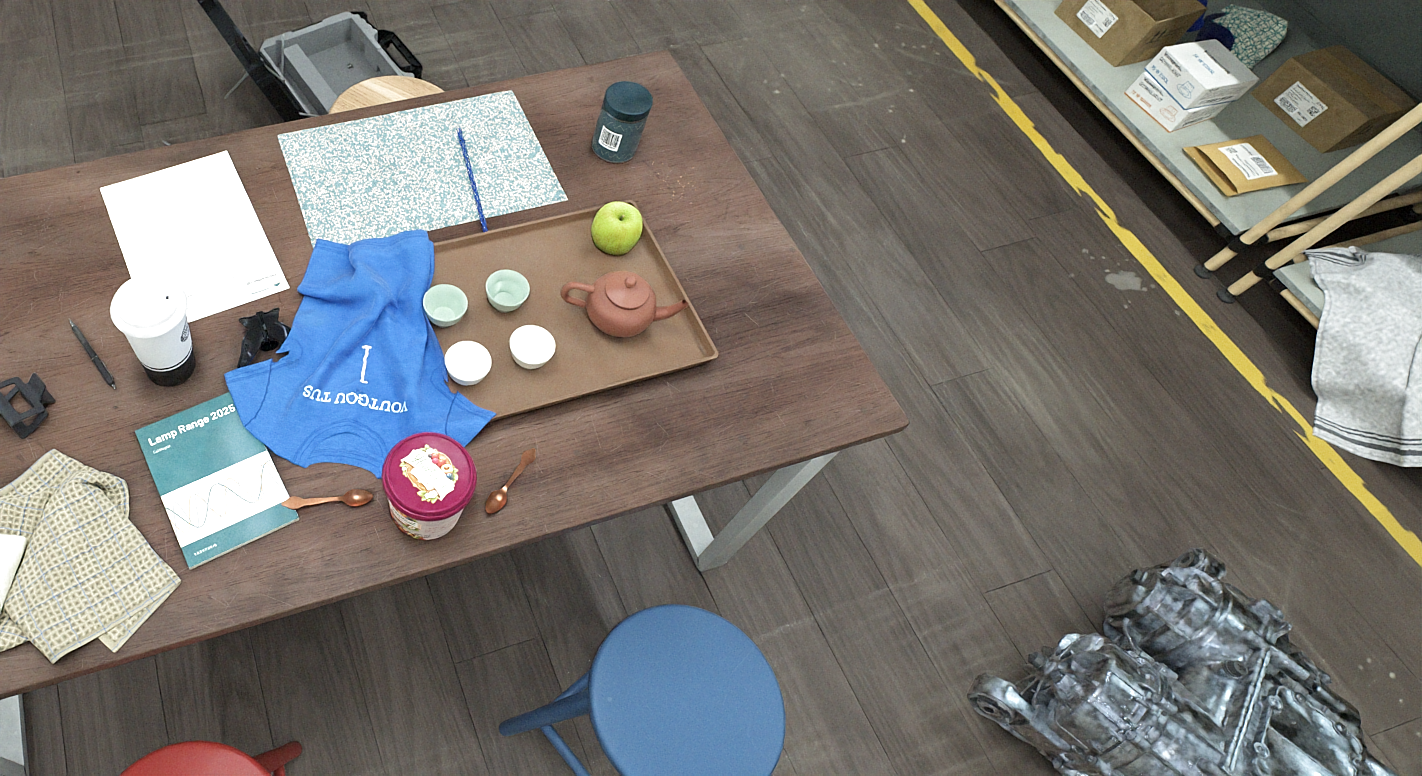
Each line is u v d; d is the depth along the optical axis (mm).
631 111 1465
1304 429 2192
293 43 2633
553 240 1460
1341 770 1554
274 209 1474
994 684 1671
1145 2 2657
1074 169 2616
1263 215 2337
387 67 2598
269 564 1170
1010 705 1648
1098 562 1994
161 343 1190
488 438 1277
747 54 2814
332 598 1154
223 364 1321
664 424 1300
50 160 2471
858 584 1945
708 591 1924
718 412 1313
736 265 1454
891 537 2004
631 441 1283
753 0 2953
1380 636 1937
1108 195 2568
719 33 2860
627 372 1338
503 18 2853
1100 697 1586
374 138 1563
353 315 1363
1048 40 2674
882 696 1825
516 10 2875
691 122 1618
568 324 1377
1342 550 2035
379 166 1531
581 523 1218
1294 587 1984
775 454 1282
